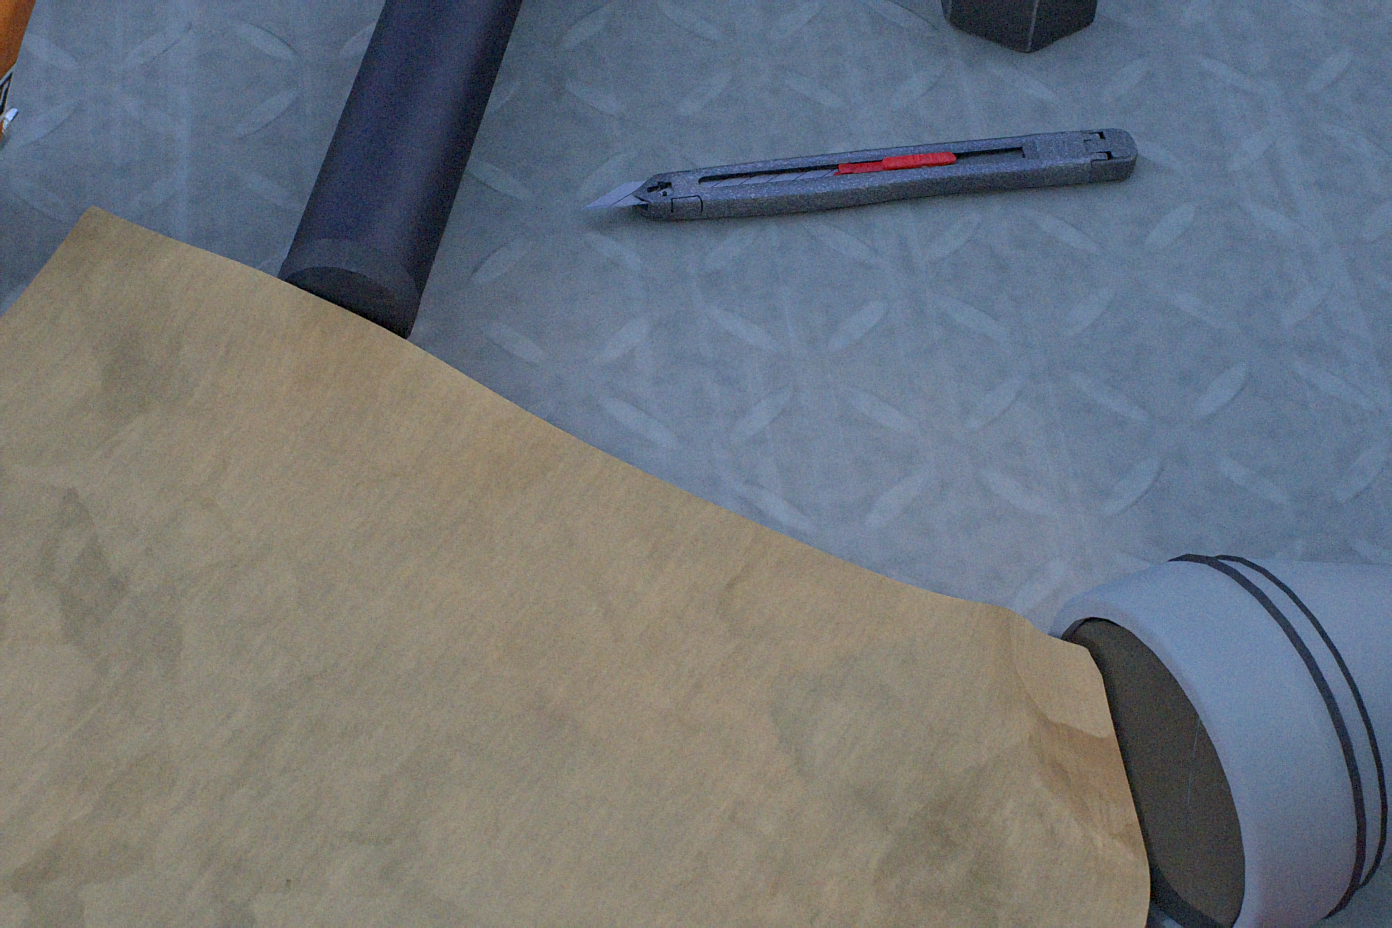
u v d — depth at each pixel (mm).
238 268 824
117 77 903
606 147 895
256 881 726
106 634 771
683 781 751
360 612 779
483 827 740
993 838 745
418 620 779
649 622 782
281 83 905
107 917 717
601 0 936
